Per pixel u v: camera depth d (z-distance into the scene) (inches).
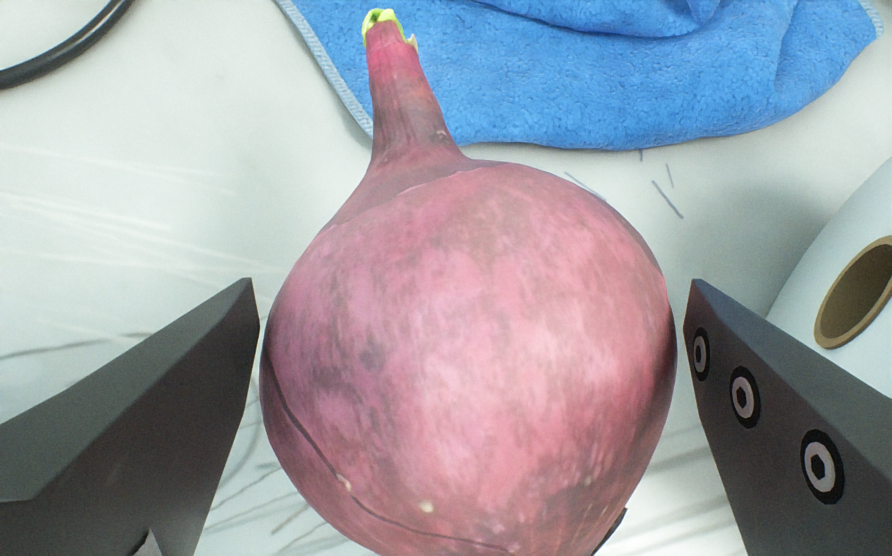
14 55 9.06
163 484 3.86
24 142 8.86
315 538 8.21
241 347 4.71
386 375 4.11
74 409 3.48
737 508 4.29
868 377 6.14
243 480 8.27
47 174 8.80
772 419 3.83
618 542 8.42
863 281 7.51
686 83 8.92
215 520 8.17
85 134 8.93
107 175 8.85
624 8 8.92
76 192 8.78
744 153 9.47
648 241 9.15
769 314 8.96
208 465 4.34
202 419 4.22
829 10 9.71
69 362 8.39
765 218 9.31
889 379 5.83
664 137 9.08
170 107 9.07
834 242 8.30
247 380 4.84
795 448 3.64
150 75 9.13
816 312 7.75
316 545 8.19
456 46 9.18
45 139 8.88
